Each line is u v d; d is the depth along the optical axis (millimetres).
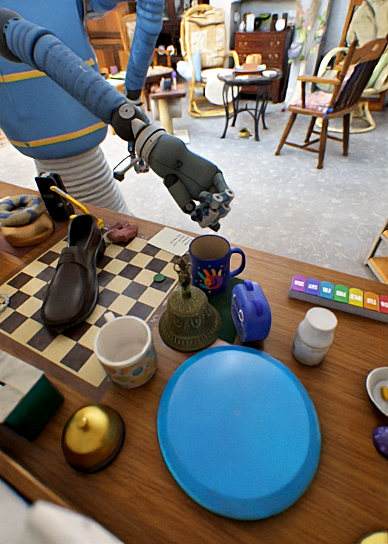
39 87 1081
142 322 444
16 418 368
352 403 426
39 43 658
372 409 419
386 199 2170
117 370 404
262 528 332
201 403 414
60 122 1164
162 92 2907
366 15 3028
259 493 335
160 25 959
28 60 700
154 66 4280
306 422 387
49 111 1131
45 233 751
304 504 346
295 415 394
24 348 525
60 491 367
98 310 580
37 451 402
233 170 2663
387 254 1732
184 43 3671
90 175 1366
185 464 359
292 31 3788
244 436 380
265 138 3197
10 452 398
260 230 1973
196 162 652
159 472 377
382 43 2073
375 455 378
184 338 496
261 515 328
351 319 533
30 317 576
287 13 3669
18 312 588
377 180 2385
